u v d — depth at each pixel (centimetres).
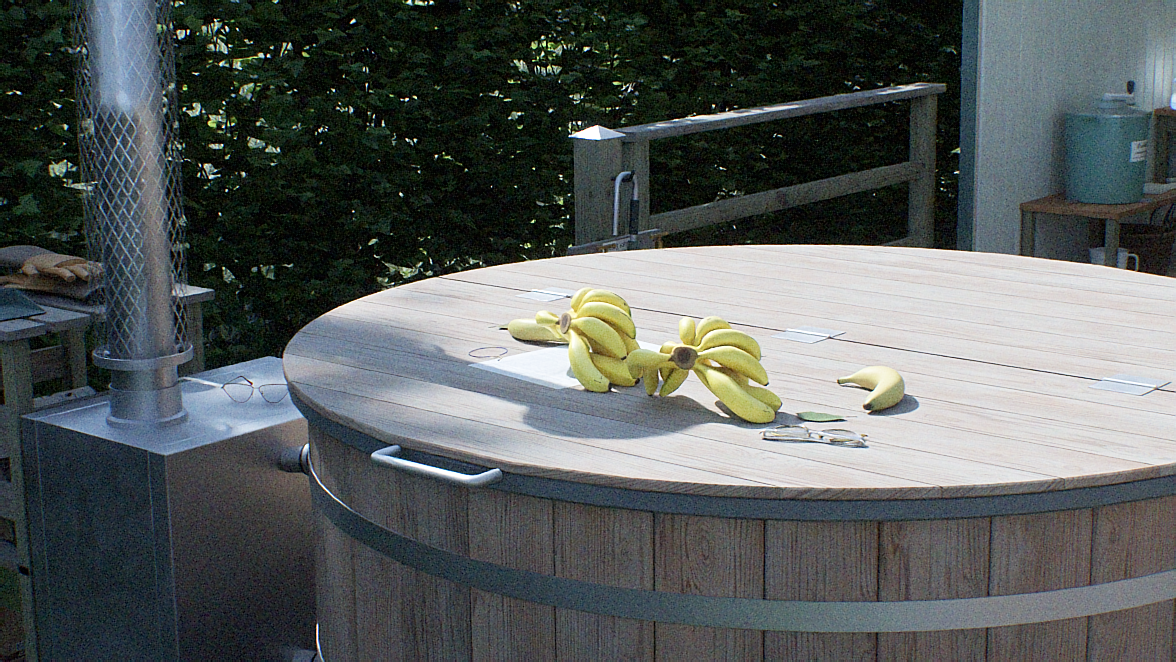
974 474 236.9
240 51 612.9
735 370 264.2
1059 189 808.0
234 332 736.1
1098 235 842.1
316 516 297.3
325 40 616.1
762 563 239.3
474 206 702.5
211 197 617.6
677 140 784.5
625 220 627.8
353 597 281.3
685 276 363.2
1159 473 239.7
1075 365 290.8
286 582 369.4
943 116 955.1
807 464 242.1
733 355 262.7
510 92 732.3
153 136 351.9
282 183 604.9
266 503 362.9
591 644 248.7
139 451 347.9
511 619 254.3
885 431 256.5
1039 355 297.4
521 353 303.3
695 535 240.2
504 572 253.2
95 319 384.8
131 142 346.6
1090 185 776.9
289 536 368.5
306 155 617.5
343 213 665.0
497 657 257.1
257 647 365.9
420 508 262.1
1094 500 237.5
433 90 675.4
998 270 365.0
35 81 558.2
